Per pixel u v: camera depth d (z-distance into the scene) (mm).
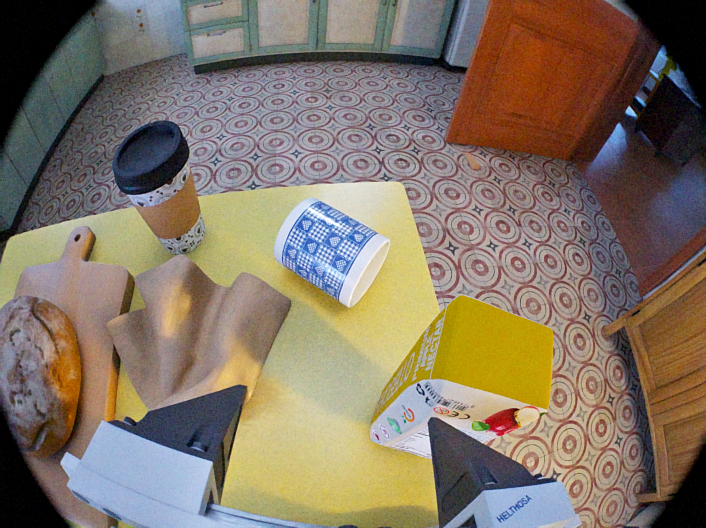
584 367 1183
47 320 246
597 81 1279
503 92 1426
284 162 1531
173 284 305
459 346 160
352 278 323
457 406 158
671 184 2137
